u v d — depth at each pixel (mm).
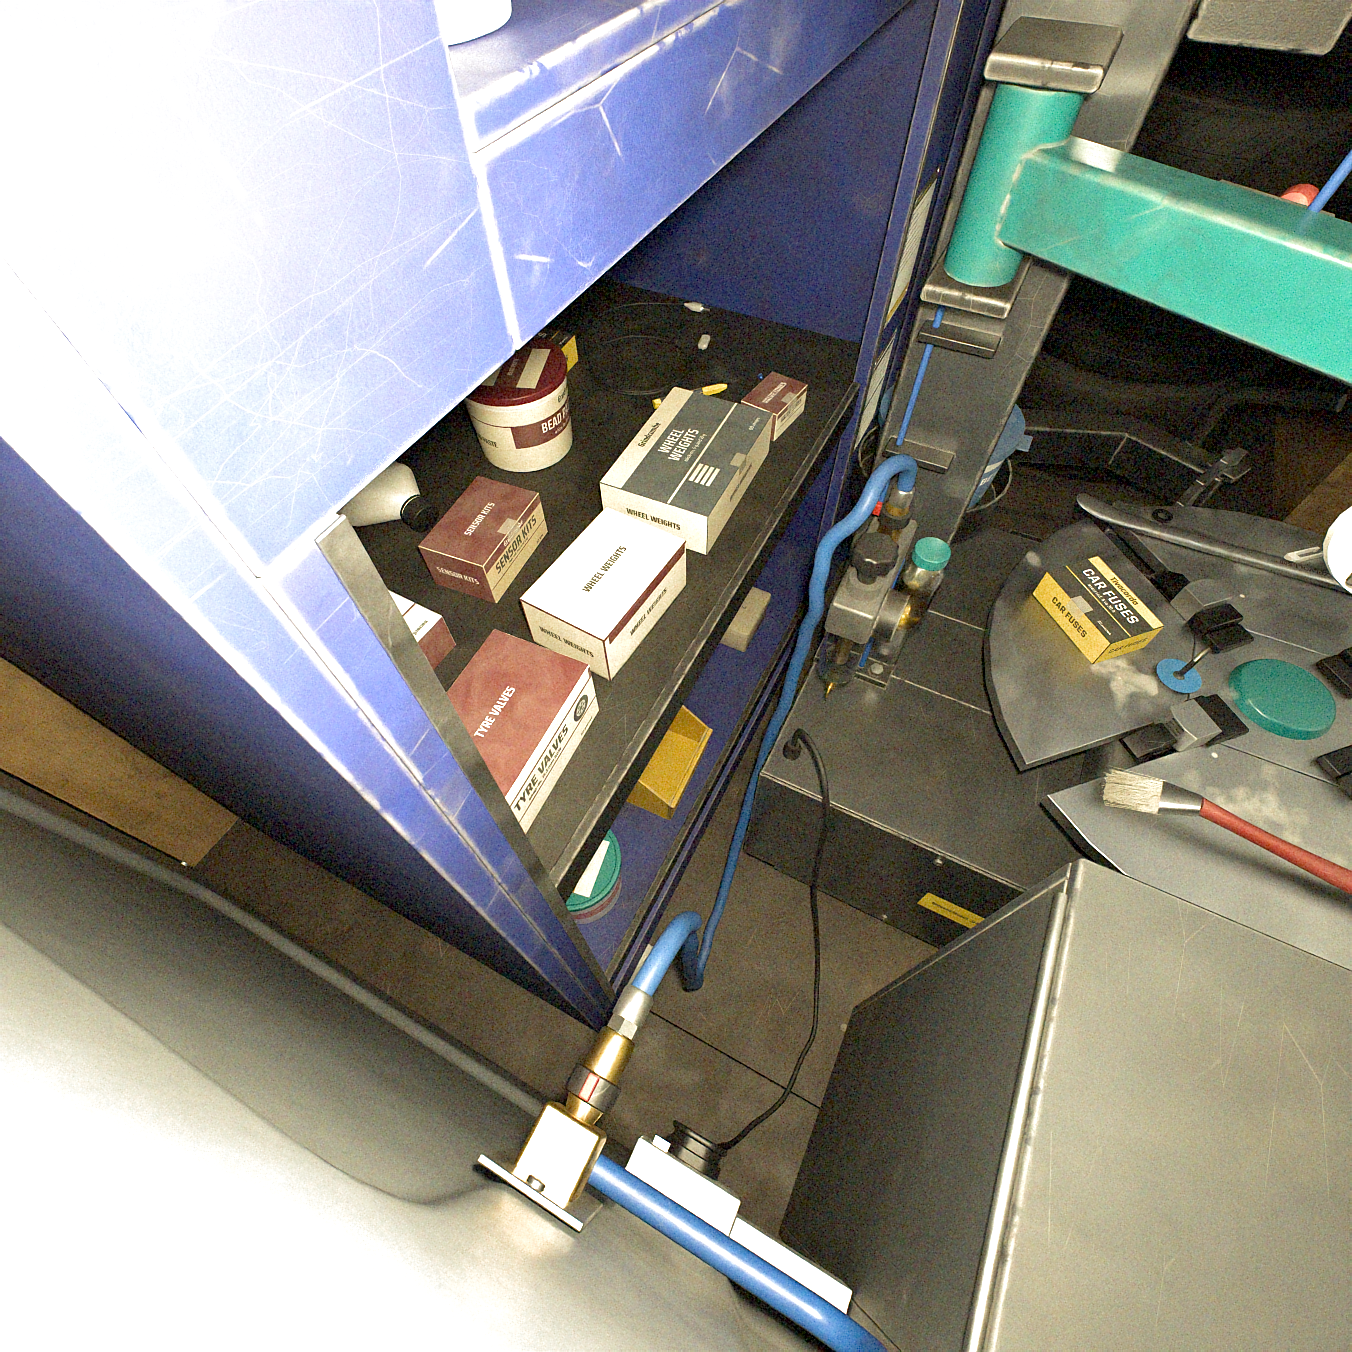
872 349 863
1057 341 1424
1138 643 737
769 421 821
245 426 159
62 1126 149
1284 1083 346
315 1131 291
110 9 111
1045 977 378
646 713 659
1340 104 1335
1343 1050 354
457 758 301
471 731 559
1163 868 618
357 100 153
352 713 230
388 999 931
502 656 601
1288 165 1070
